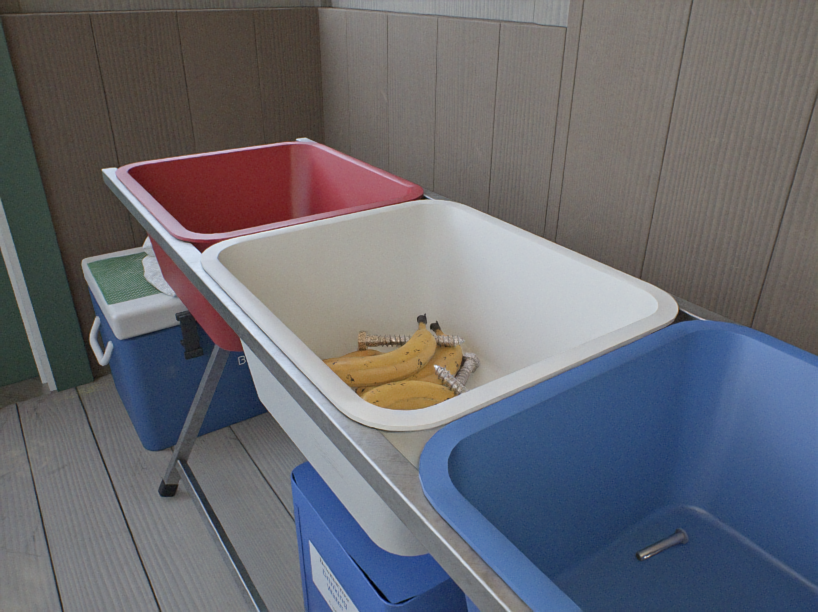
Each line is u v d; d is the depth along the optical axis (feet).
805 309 2.697
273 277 2.438
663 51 2.935
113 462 4.626
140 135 5.042
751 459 1.788
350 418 1.431
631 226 3.339
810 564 1.691
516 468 1.481
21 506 4.226
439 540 1.132
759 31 2.564
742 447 1.805
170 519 4.146
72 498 4.299
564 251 2.280
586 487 1.674
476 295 2.674
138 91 4.910
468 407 1.445
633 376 1.658
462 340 2.550
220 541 3.615
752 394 1.759
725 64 2.713
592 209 3.528
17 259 4.873
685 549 1.812
